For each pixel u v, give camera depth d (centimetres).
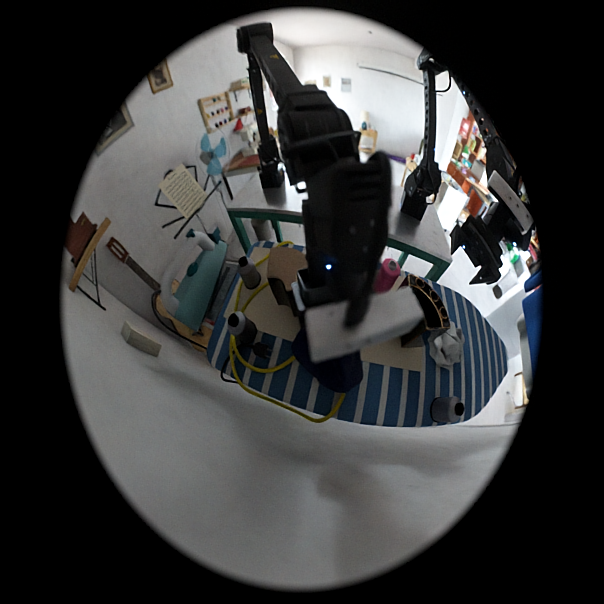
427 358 27.4
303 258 28.6
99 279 44.2
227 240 177.2
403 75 121.5
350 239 10.7
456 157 180.0
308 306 18.5
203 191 76.5
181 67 36.0
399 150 265.0
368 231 10.7
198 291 35.6
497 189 7.7
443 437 39.2
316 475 15.7
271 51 10.3
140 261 76.2
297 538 5.3
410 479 13.8
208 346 34.2
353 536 5.5
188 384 30.7
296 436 31.0
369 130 236.2
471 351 25.1
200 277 36.5
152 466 5.3
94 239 14.8
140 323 58.4
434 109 20.1
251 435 22.6
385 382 27.1
